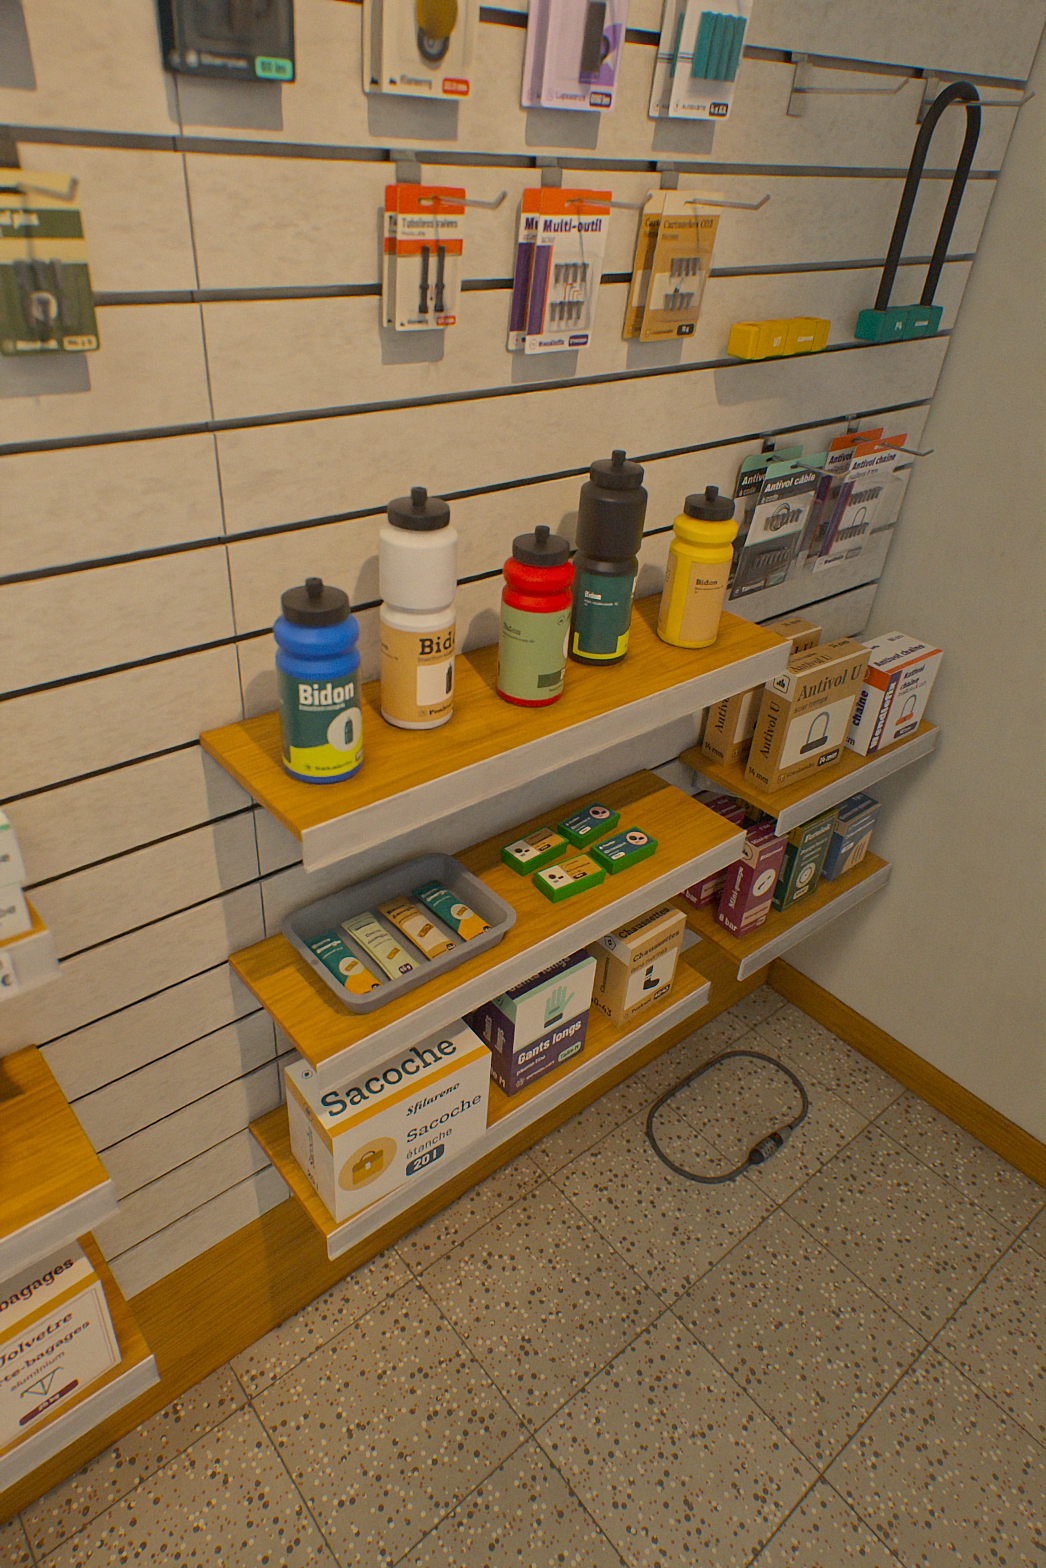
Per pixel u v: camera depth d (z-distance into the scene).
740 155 1.102
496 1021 1.335
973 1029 1.925
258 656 0.991
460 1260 1.710
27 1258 0.885
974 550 1.630
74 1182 0.904
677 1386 1.568
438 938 1.170
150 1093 1.175
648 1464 1.477
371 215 0.862
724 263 1.160
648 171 1.048
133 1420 1.459
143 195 0.744
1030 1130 1.902
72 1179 0.907
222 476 0.881
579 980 1.350
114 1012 1.101
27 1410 0.998
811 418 1.409
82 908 0.995
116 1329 1.093
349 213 0.849
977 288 1.507
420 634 0.953
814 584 1.625
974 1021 1.918
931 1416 1.561
